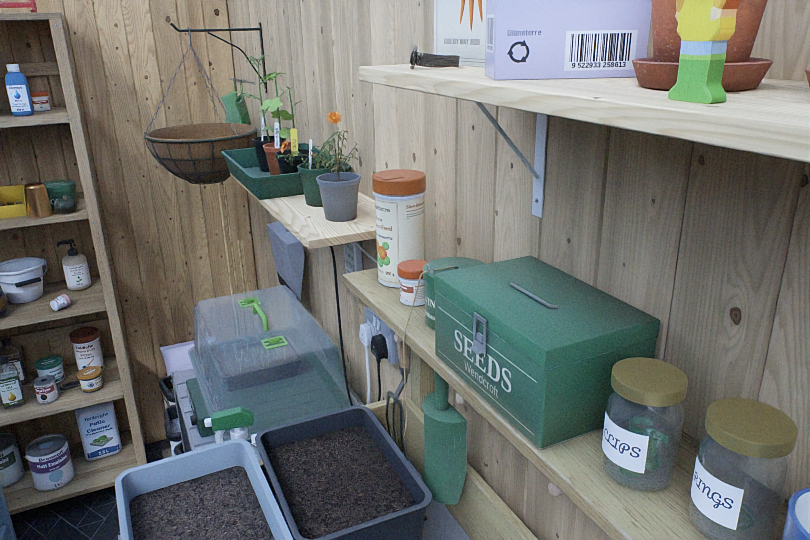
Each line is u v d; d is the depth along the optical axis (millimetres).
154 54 2534
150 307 2834
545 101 522
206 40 2603
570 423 729
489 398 806
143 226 2716
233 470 1213
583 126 825
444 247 1231
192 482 1183
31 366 2694
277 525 1021
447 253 1224
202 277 2895
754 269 637
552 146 888
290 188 1552
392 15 1265
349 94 1546
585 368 712
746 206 633
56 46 2080
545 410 705
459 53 835
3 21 2293
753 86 492
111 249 2689
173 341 2927
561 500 1015
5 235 2503
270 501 1062
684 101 439
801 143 338
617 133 773
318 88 1744
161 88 2591
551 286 840
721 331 685
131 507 1125
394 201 1113
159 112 2607
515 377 741
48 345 2698
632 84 560
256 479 1133
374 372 1723
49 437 2640
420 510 1054
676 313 738
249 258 2963
